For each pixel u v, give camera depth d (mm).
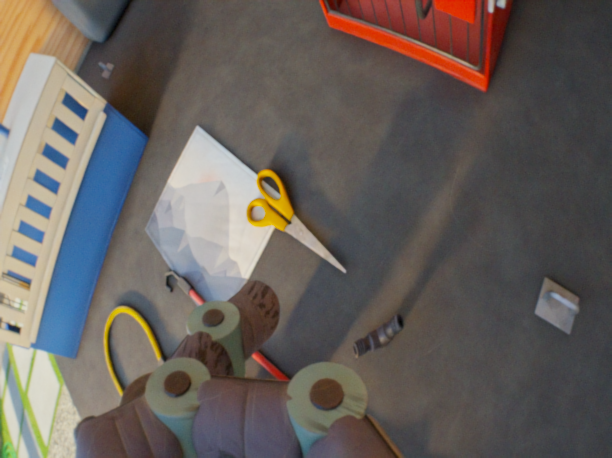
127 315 636
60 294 620
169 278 611
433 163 469
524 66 441
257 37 684
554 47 424
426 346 411
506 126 435
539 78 426
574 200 367
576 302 333
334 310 474
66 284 631
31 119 486
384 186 491
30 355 1817
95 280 700
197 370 62
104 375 626
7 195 471
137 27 945
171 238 630
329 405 54
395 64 535
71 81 542
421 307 427
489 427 349
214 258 576
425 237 448
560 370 325
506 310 379
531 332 357
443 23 509
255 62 665
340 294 477
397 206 476
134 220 696
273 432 53
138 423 51
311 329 480
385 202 484
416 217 460
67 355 658
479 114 457
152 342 579
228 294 547
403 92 517
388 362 426
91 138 606
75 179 595
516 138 424
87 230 656
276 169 575
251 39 690
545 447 307
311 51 613
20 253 741
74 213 619
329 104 566
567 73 406
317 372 61
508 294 382
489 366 370
